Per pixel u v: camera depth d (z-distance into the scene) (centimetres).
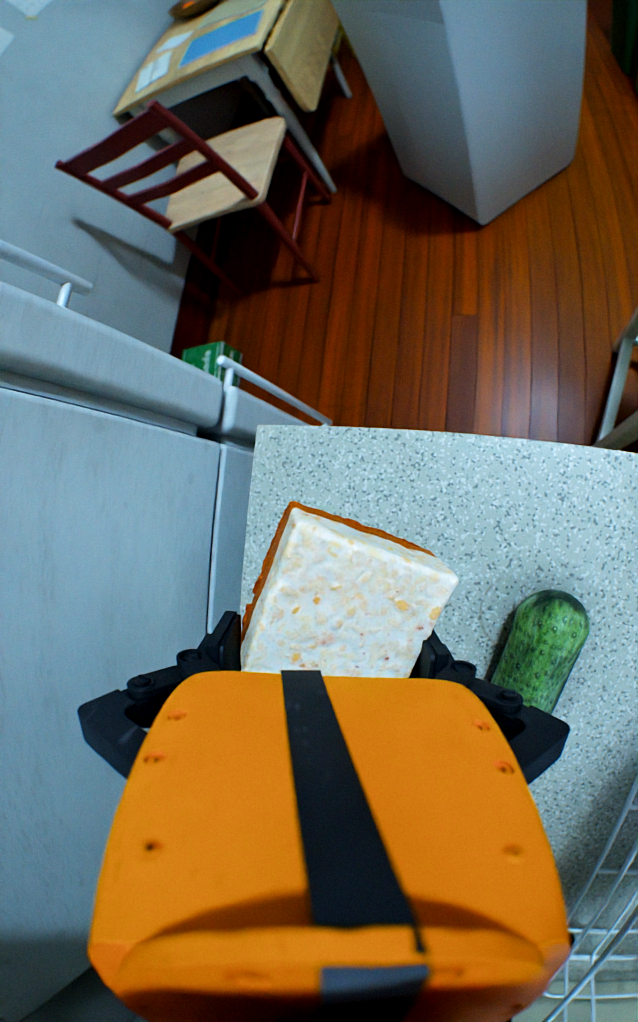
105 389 25.9
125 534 29.4
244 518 45.2
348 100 125.3
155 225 111.2
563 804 28.3
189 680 12.1
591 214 98.2
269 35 59.1
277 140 87.8
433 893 5.1
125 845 5.8
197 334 142.7
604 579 27.7
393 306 123.4
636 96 81.5
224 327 145.7
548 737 11.9
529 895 5.0
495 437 30.3
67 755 24.3
